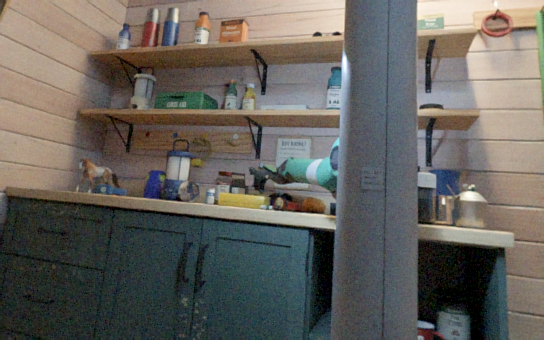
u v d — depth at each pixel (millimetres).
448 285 1415
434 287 1428
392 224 544
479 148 1493
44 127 1729
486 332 1100
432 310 1414
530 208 1399
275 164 1736
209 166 1853
